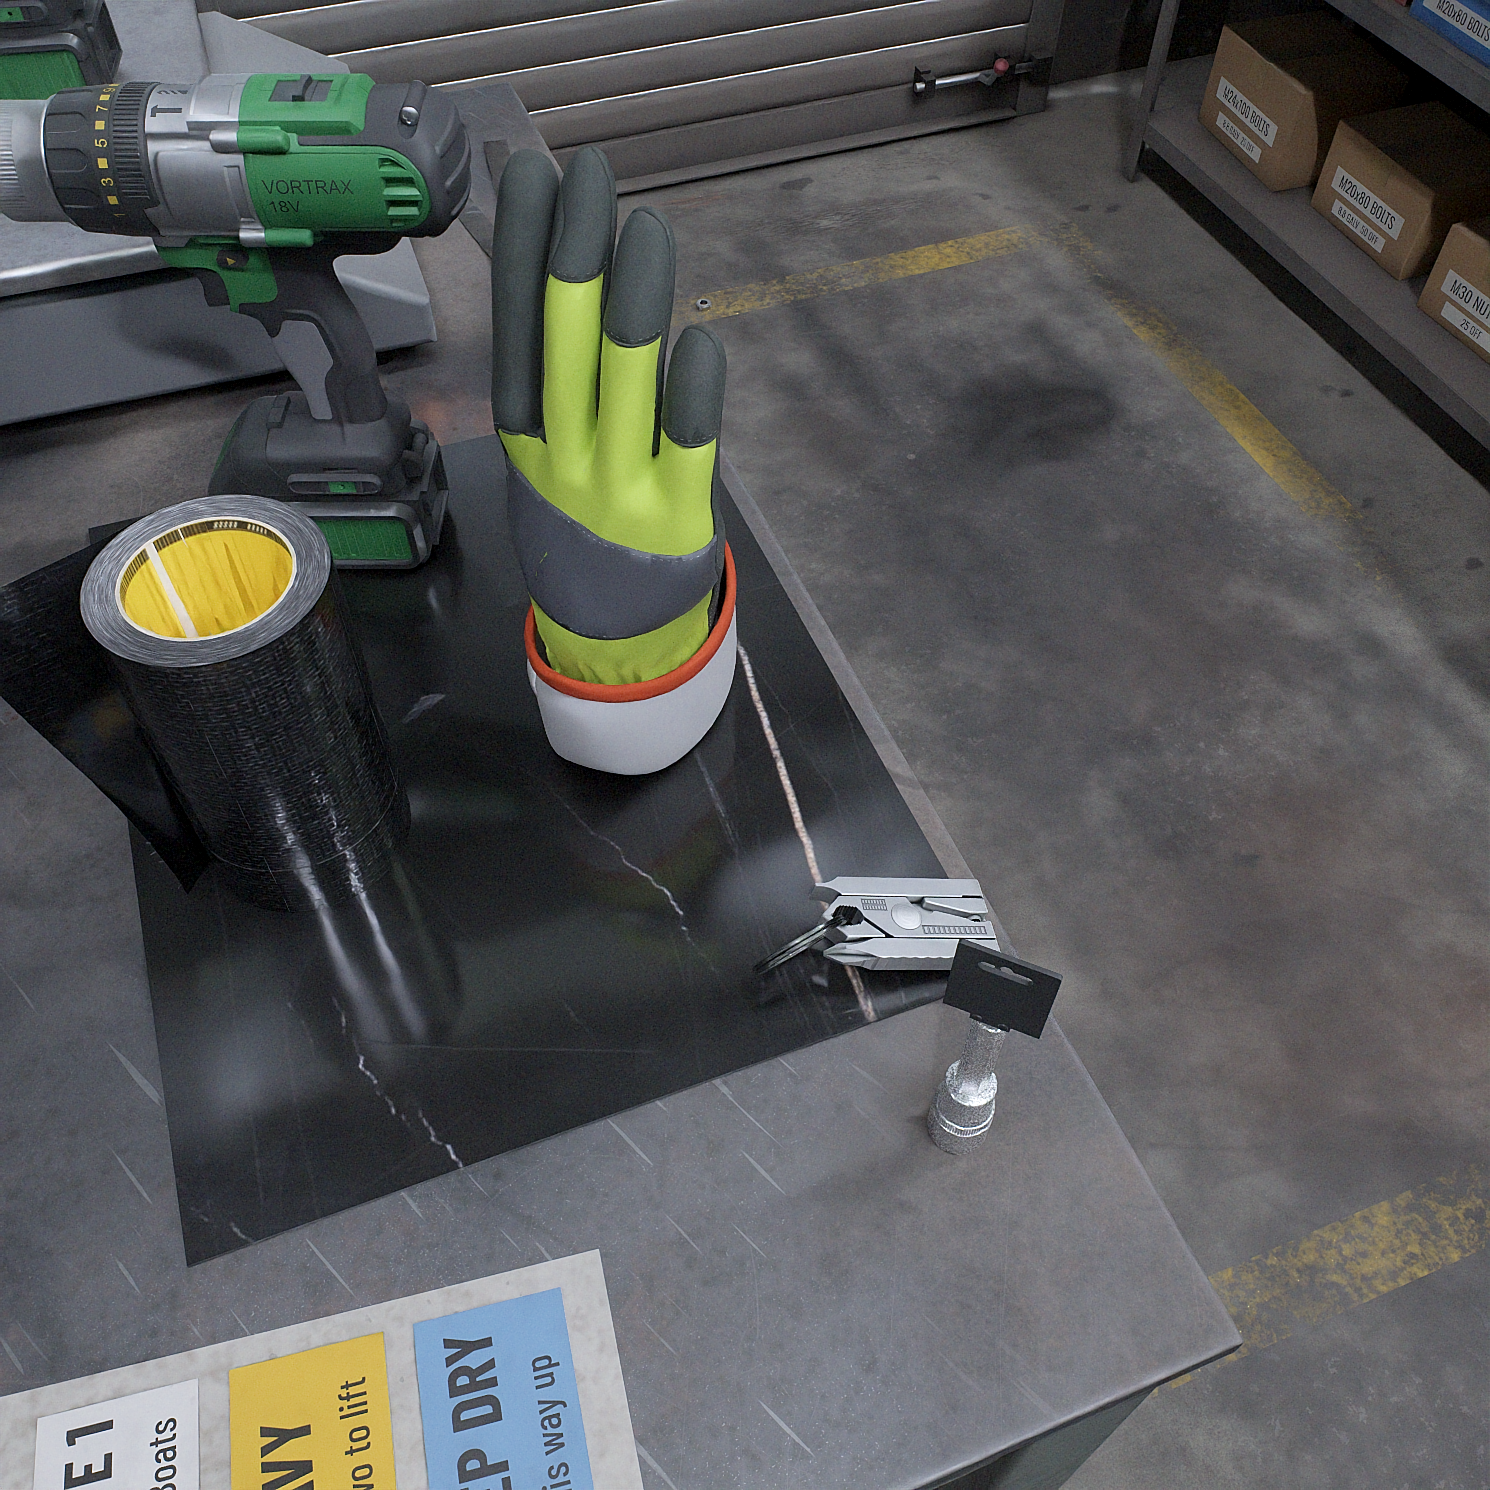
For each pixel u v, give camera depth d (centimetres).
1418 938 157.0
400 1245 47.8
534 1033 52.6
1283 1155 141.0
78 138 51.7
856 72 257.2
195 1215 48.1
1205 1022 150.3
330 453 63.2
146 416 76.0
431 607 66.6
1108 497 203.7
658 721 56.9
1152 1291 47.0
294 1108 50.6
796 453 209.6
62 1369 45.2
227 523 48.6
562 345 46.7
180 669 44.2
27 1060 52.0
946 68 263.5
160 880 56.8
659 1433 44.1
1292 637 186.2
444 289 83.7
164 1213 48.4
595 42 235.2
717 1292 46.9
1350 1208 137.6
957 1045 52.6
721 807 59.3
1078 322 231.1
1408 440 212.3
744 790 59.8
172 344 72.9
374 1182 48.9
